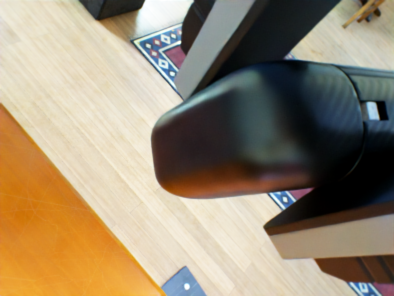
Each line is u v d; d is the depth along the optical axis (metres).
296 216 0.060
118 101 1.414
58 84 1.313
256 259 1.369
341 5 3.282
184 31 0.066
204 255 1.264
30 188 0.202
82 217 0.208
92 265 0.198
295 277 1.421
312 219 0.053
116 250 0.209
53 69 1.335
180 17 1.911
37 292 0.178
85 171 1.195
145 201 1.253
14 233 0.186
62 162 1.170
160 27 1.782
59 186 0.211
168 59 1.684
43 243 0.191
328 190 0.065
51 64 1.341
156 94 1.538
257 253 1.386
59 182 0.212
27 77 1.262
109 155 1.272
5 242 0.182
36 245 0.189
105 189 1.199
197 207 1.351
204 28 0.054
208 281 1.221
